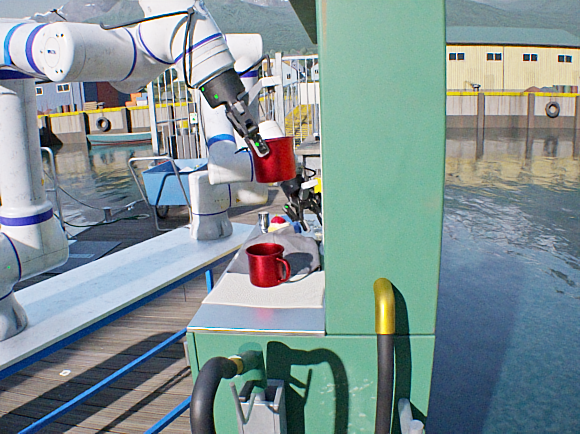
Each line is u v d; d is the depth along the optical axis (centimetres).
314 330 76.7
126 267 160.3
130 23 65.2
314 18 94.1
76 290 140.4
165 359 225.4
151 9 69.9
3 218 113.1
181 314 275.8
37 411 180.8
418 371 76.4
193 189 187.1
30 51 69.0
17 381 202.8
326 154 68.6
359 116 66.4
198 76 73.2
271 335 78.3
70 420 176.2
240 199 190.9
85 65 65.7
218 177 138.5
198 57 71.7
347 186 69.5
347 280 73.6
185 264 161.3
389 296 67.3
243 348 71.6
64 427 171.5
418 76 63.7
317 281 97.3
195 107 645.2
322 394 80.2
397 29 62.3
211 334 79.9
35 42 68.0
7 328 108.5
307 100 619.3
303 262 107.9
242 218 499.5
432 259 70.7
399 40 62.7
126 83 81.0
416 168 67.3
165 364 220.7
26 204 114.1
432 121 65.1
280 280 95.7
